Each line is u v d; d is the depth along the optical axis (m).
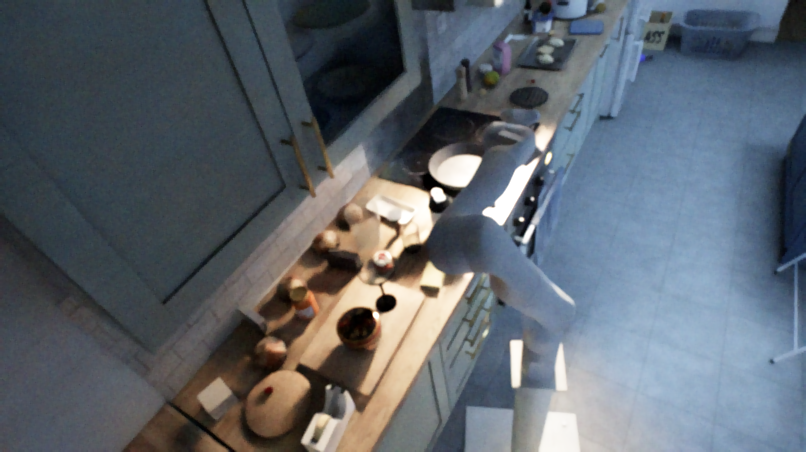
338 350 1.305
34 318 0.937
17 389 0.945
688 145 3.065
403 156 1.960
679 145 3.080
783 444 1.734
